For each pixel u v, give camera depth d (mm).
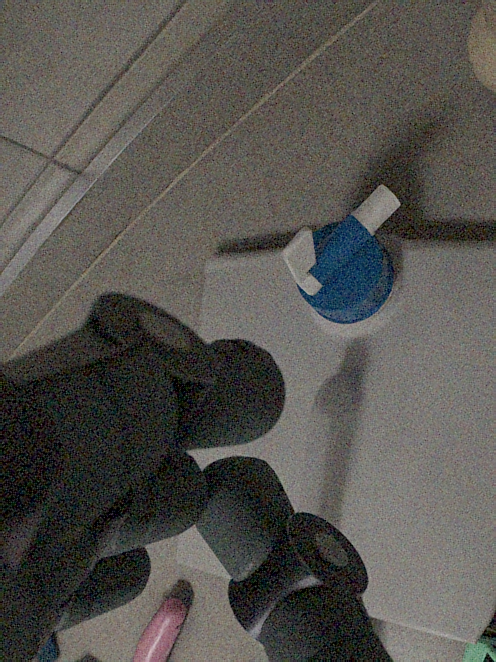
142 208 417
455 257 294
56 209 382
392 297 309
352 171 334
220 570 414
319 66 322
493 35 209
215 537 78
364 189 333
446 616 325
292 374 355
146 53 286
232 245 392
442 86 290
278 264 350
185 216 405
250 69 314
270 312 355
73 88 289
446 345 302
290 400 359
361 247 269
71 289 480
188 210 402
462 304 293
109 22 255
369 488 342
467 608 318
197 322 424
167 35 280
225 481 77
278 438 367
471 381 298
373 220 257
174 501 66
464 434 305
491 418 296
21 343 531
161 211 414
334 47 313
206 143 372
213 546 79
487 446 300
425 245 300
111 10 249
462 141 295
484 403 296
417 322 309
